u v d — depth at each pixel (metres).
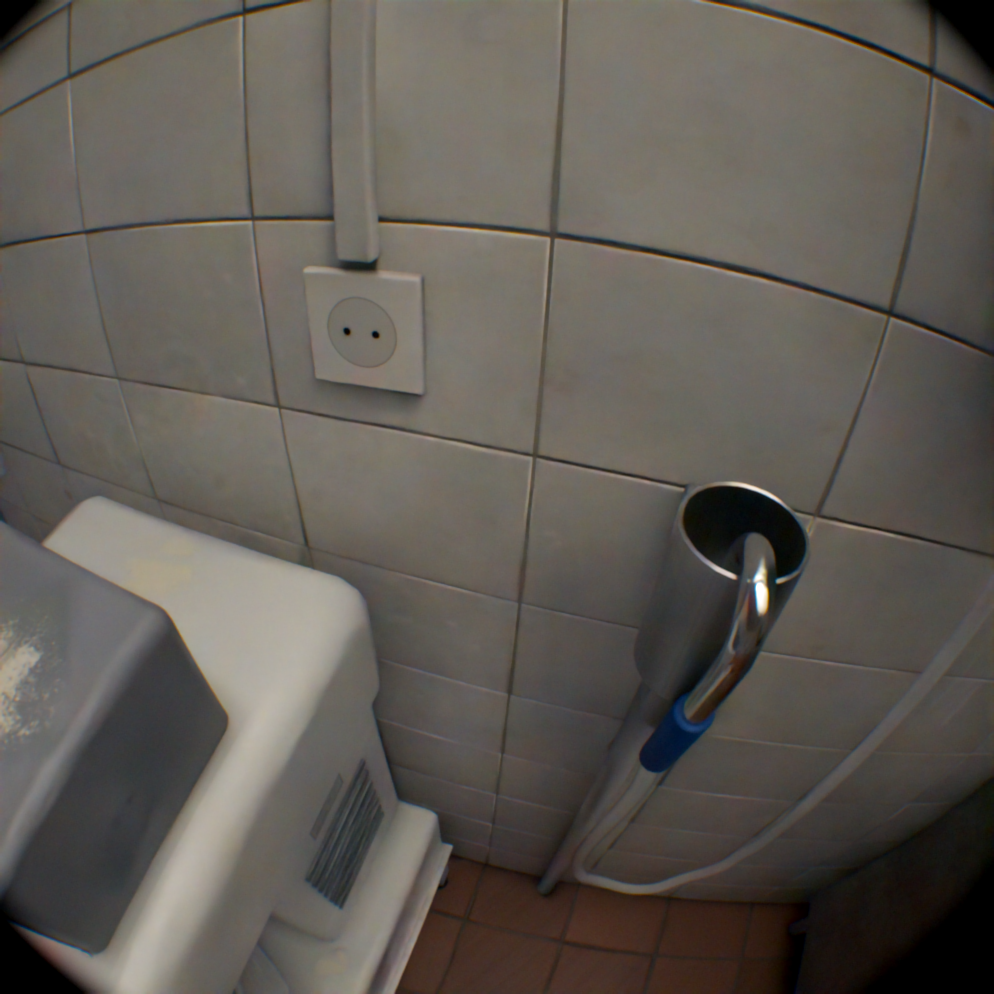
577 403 0.375
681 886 0.923
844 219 0.252
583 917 0.972
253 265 0.379
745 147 0.250
